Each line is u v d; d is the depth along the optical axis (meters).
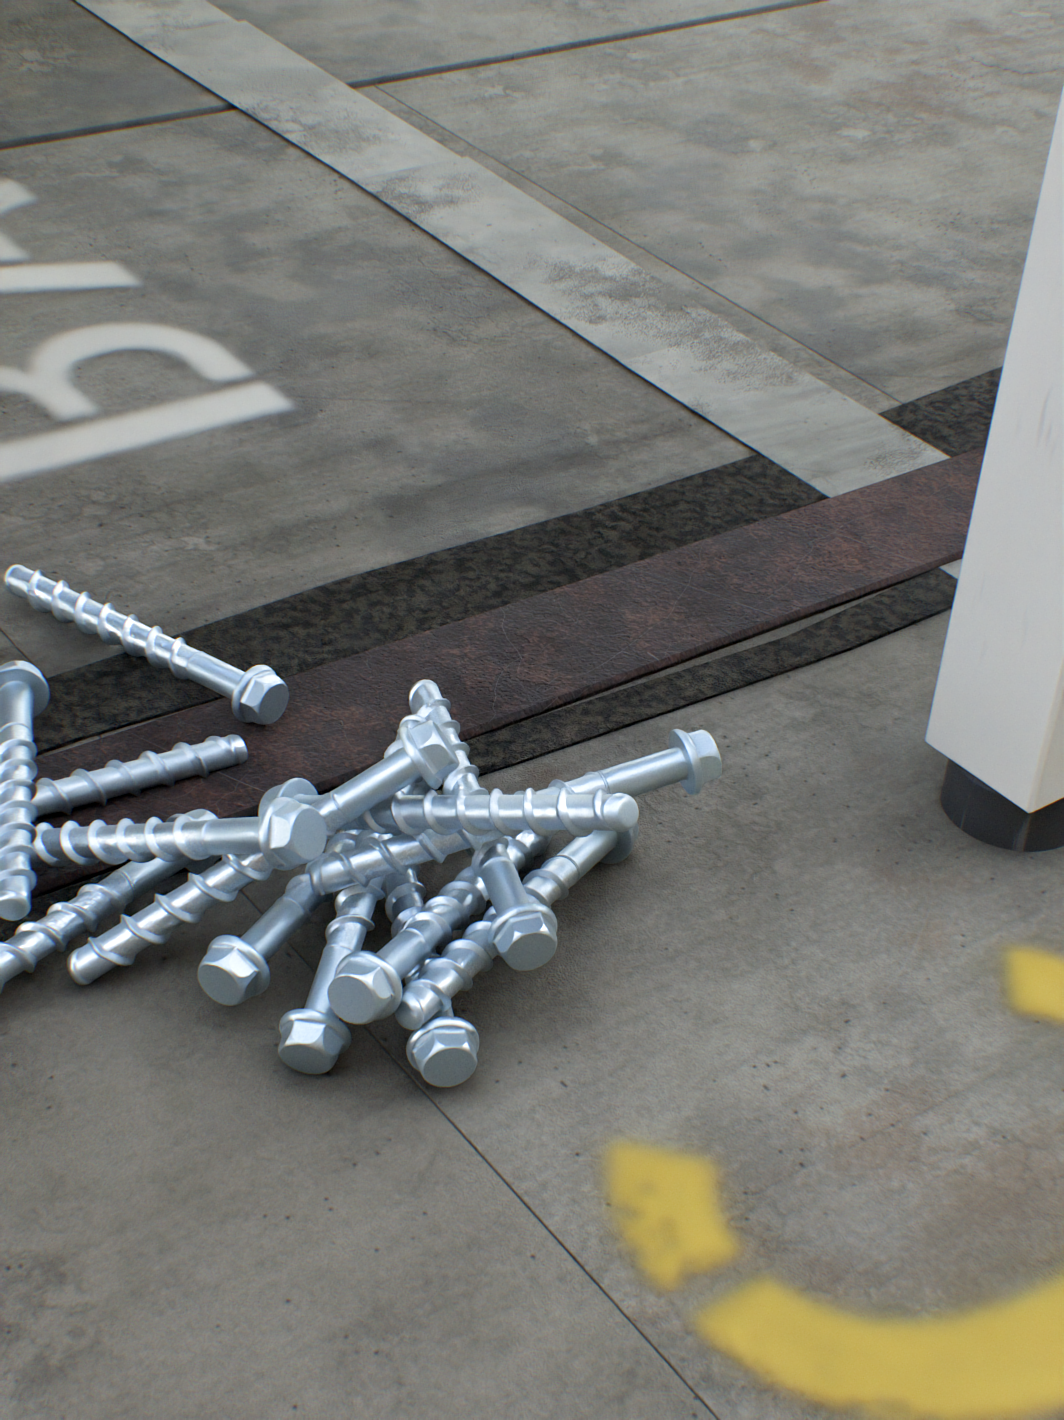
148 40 1.252
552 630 0.790
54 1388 0.522
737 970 0.654
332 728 0.733
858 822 0.716
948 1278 0.565
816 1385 0.534
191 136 1.148
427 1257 0.560
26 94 1.177
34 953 0.625
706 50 1.305
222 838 0.613
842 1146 0.600
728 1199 0.582
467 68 1.263
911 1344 0.545
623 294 1.026
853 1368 0.538
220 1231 0.563
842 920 0.676
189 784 0.704
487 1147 0.591
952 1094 0.618
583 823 0.590
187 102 1.185
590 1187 0.582
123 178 1.099
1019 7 1.401
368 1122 0.596
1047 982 0.656
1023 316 0.627
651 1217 0.573
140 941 0.625
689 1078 0.617
